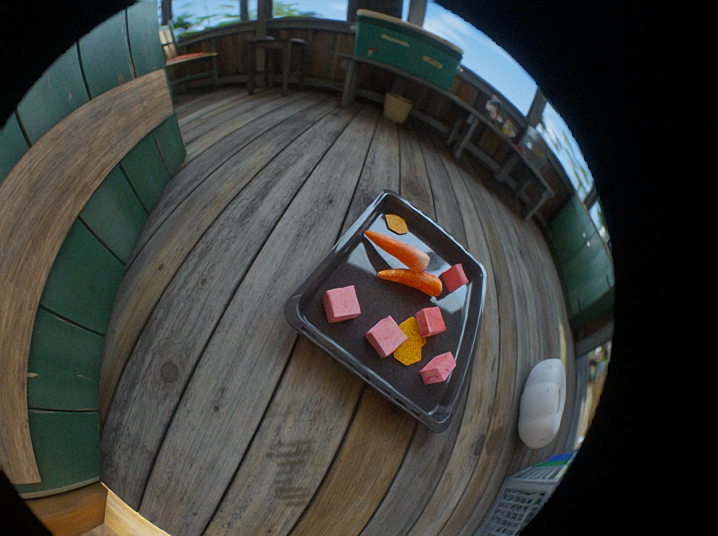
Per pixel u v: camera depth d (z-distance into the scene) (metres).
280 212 0.445
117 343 0.311
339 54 0.532
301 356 0.324
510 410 0.255
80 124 0.109
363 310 0.358
